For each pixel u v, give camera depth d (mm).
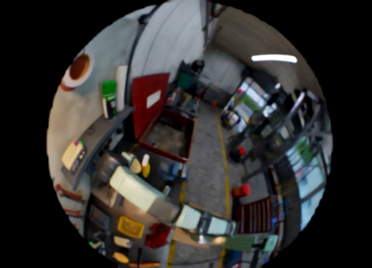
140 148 718
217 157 2410
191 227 174
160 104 1110
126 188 155
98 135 226
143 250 203
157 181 612
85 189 194
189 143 1118
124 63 253
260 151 2074
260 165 3317
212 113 4317
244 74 3556
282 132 4334
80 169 116
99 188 247
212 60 3544
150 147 814
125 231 240
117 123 301
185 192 1478
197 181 1720
